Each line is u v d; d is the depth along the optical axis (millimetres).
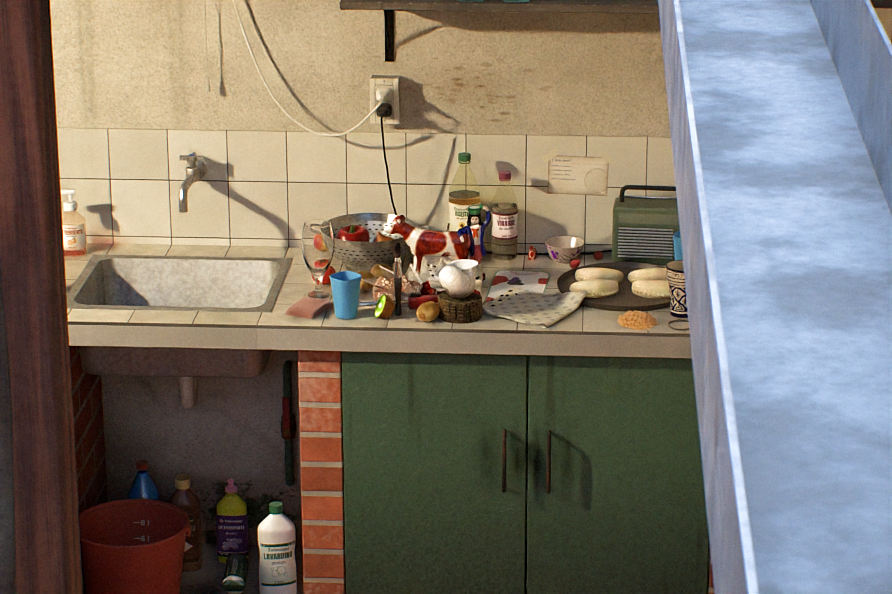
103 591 5793
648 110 5894
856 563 915
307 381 5563
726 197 1377
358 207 6005
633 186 5882
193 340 5514
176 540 5794
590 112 5904
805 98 1594
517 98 5903
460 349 5484
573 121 5914
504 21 5843
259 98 5941
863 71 1499
